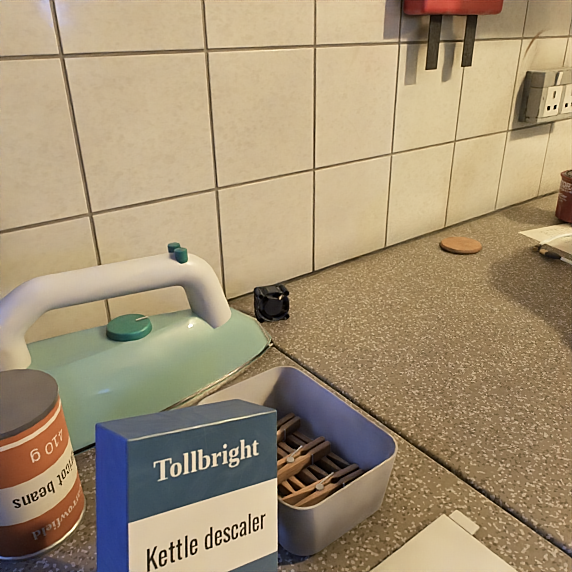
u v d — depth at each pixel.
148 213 0.599
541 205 1.074
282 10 0.614
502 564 0.350
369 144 0.770
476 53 0.845
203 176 0.625
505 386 0.536
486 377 0.550
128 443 0.248
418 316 0.668
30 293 0.425
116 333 0.478
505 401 0.514
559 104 0.977
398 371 0.562
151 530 0.255
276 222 0.715
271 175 0.684
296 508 0.331
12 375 0.377
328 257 0.798
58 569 0.360
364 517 0.384
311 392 0.456
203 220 0.645
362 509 0.376
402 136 0.806
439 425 0.485
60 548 0.375
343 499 0.351
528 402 0.512
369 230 0.833
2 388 0.363
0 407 0.345
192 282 0.499
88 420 0.448
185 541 0.267
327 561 0.362
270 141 0.665
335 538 0.369
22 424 0.329
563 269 0.790
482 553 0.357
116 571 0.258
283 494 0.410
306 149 0.704
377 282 0.760
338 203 0.773
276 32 0.619
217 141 0.621
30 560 0.367
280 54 0.632
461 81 0.848
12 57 0.472
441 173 0.894
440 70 0.808
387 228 0.858
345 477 0.398
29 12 0.467
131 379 0.468
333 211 0.772
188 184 0.617
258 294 0.642
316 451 0.423
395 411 0.503
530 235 0.920
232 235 0.679
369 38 0.705
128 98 0.543
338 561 0.362
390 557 0.355
